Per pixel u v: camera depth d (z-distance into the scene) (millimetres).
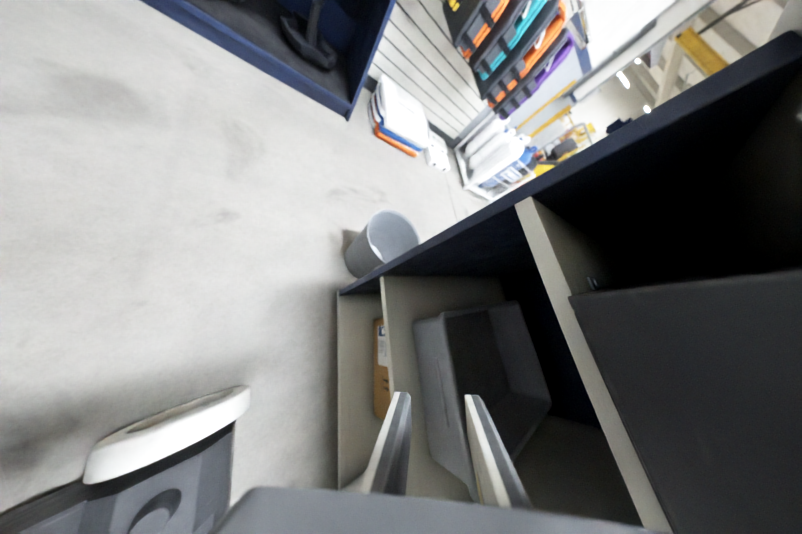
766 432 90
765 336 91
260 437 540
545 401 546
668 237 525
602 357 128
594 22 1303
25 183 466
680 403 106
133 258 513
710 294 102
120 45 653
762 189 188
